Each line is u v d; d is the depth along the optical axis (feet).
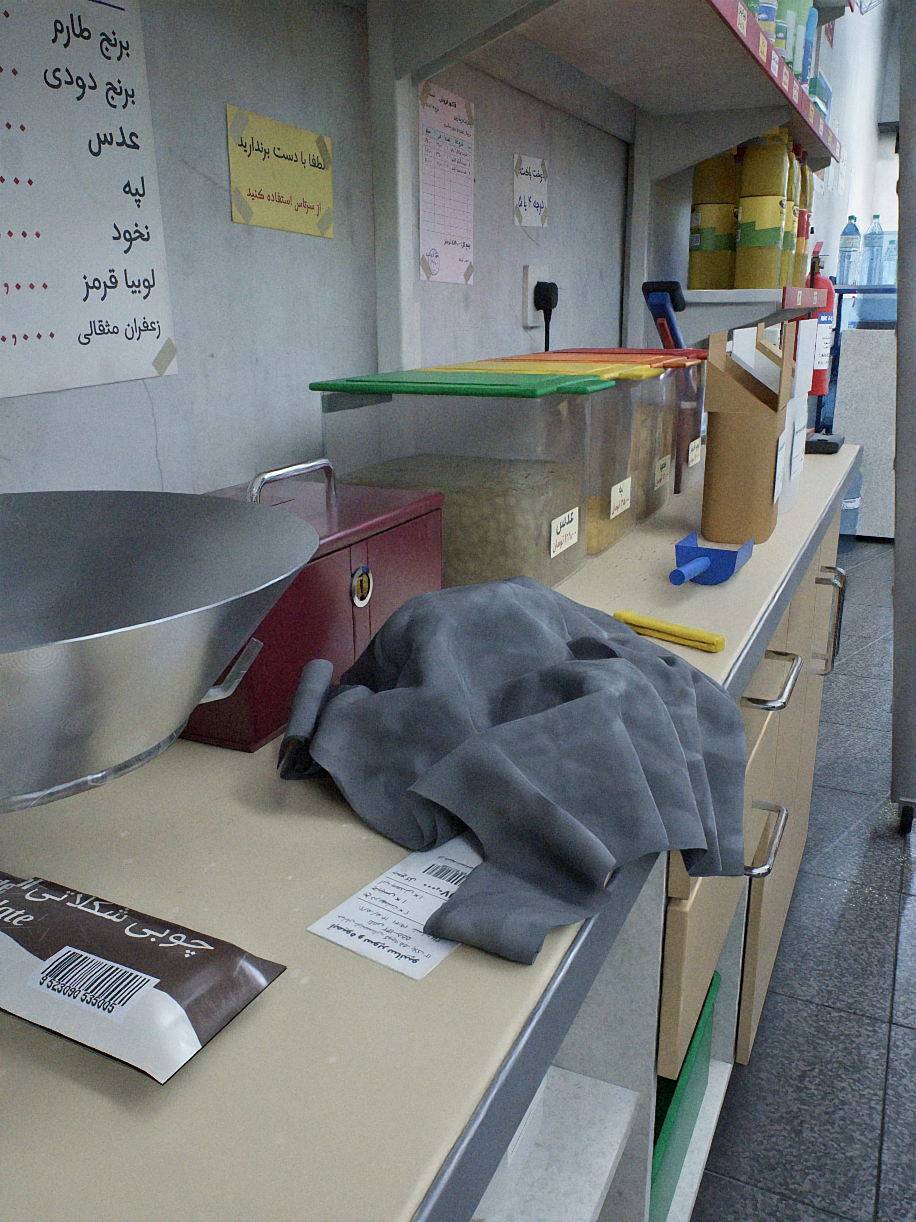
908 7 5.761
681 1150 3.898
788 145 6.359
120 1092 1.064
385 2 3.105
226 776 1.774
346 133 3.232
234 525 1.441
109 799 1.695
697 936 2.758
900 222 6.065
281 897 1.412
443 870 1.468
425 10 3.048
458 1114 1.032
